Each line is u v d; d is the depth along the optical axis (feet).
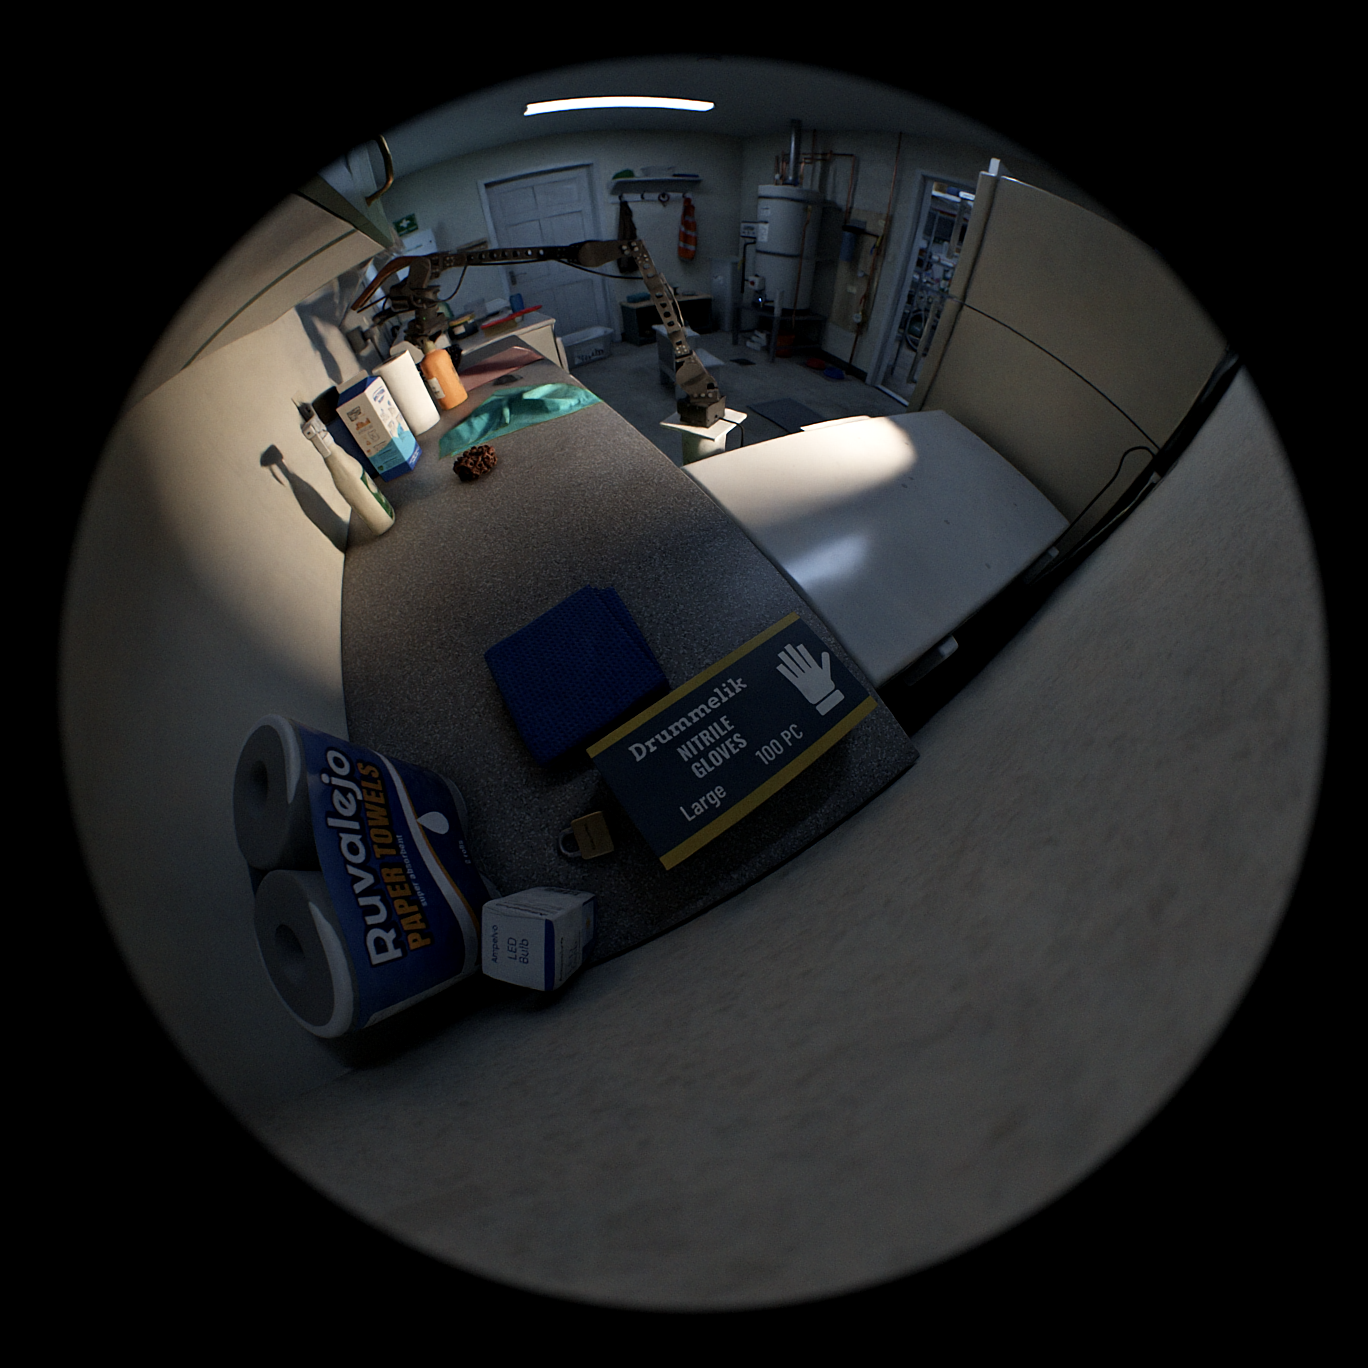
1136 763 0.223
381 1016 0.391
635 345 8.959
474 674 1.345
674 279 7.694
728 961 0.575
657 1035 0.392
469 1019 0.757
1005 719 0.819
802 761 0.979
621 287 7.368
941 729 1.444
